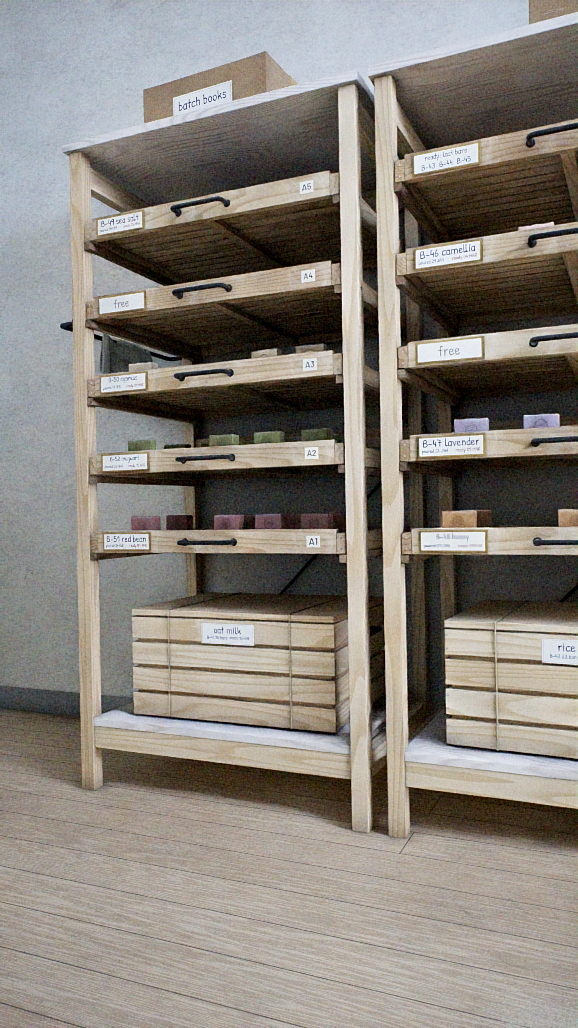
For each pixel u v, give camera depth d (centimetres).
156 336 207.9
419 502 202.0
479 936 119.3
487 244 147.4
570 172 152.5
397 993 105.8
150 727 178.6
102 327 187.9
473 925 122.5
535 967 111.2
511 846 150.5
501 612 167.5
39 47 256.2
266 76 176.9
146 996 106.2
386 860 145.4
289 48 220.8
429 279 163.8
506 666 152.2
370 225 177.0
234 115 169.1
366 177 202.0
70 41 251.2
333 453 160.2
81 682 185.8
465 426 156.0
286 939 119.5
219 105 168.1
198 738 173.8
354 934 120.5
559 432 142.6
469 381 183.6
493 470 199.4
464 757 150.7
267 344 220.6
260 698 173.2
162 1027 99.8
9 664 263.9
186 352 222.8
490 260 147.2
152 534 177.9
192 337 214.0
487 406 199.8
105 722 183.6
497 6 198.0
